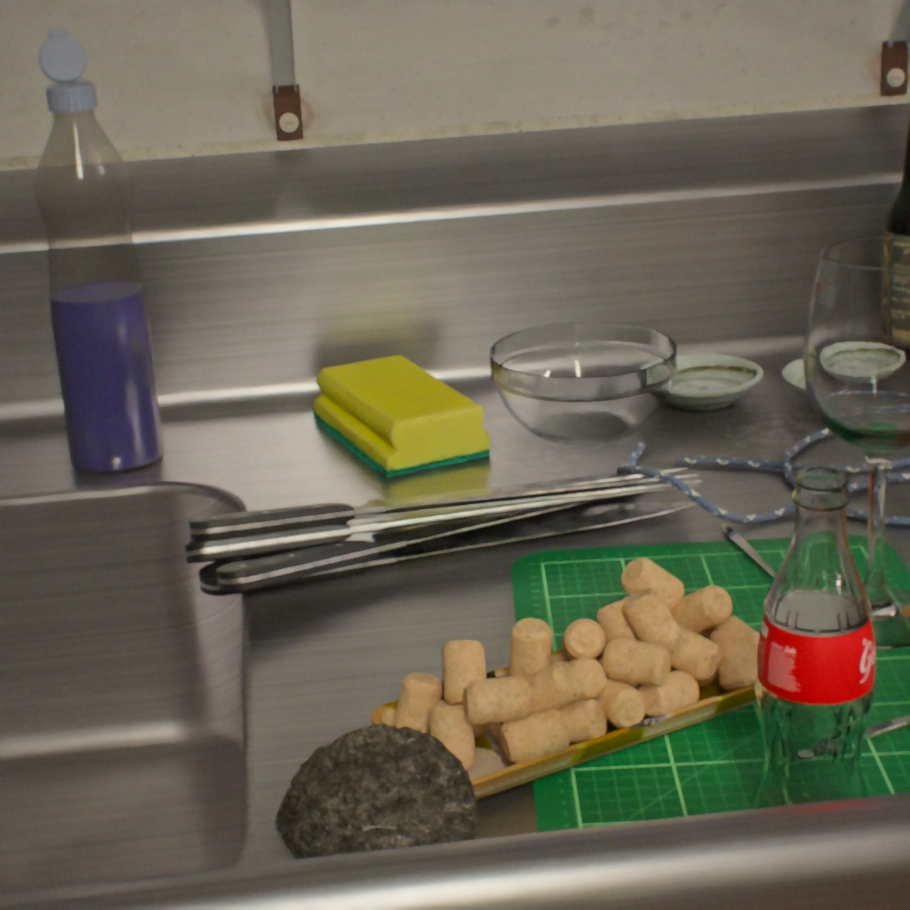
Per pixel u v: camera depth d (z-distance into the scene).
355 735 0.789
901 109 1.476
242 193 1.410
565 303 1.445
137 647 1.330
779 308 1.468
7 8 1.379
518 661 0.904
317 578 1.112
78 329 1.270
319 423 1.385
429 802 0.761
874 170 1.443
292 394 1.440
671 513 1.185
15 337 1.403
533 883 0.695
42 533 1.290
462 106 1.446
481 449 1.296
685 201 1.427
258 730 0.939
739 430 1.326
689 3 1.438
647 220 1.429
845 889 0.707
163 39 1.401
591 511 1.179
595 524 1.158
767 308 1.467
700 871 0.700
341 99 1.433
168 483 1.288
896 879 0.708
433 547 1.136
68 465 1.333
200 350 1.424
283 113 1.425
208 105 1.422
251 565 1.065
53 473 1.318
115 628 1.323
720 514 1.146
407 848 0.710
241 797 1.277
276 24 1.349
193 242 1.393
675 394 1.346
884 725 0.895
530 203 1.415
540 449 1.311
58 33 1.256
